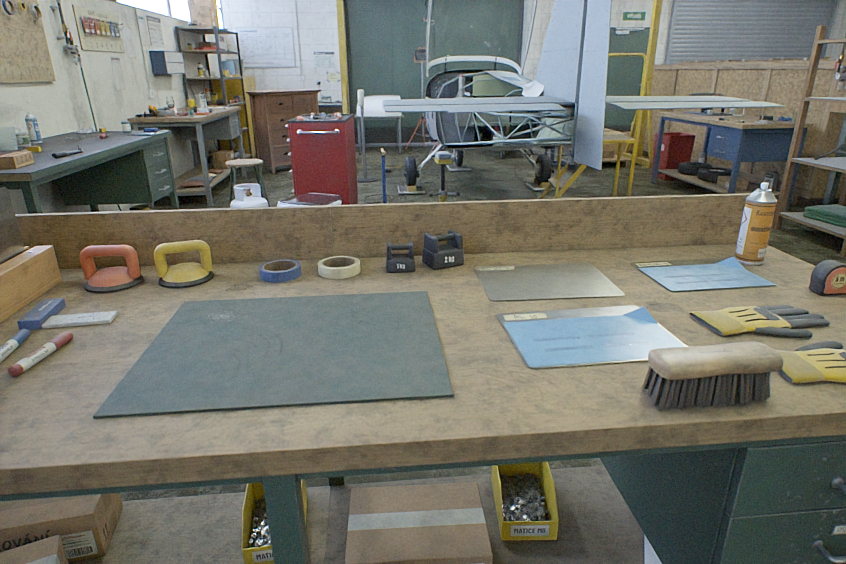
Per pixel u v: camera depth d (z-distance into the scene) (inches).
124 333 41.01
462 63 401.60
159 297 47.51
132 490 29.86
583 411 31.30
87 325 42.35
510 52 402.17
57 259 54.15
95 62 190.68
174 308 45.29
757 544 36.17
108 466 27.59
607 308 44.44
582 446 30.11
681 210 58.85
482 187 260.41
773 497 34.80
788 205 212.28
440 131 227.14
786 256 56.75
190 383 34.02
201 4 283.71
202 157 220.25
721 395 31.34
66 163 115.12
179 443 28.84
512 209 56.95
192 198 241.88
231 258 55.85
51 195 161.46
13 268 44.58
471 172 298.63
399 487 56.28
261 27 367.25
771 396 32.60
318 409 31.65
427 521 52.02
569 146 396.38
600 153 114.63
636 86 405.93
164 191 172.08
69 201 160.48
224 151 276.00
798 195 220.46
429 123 241.77
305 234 55.72
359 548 49.13
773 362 30.92
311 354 37.40
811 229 189.30
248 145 339.36
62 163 113.64
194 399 32.36
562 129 153.68
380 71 398.01
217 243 55.16
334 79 383.71
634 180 274.30
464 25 392.65
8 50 143.09
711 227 59.91
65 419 30.89
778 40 402.90
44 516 52.91
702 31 395.72
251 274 52.75
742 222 54.28
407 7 384.89
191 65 293.42
